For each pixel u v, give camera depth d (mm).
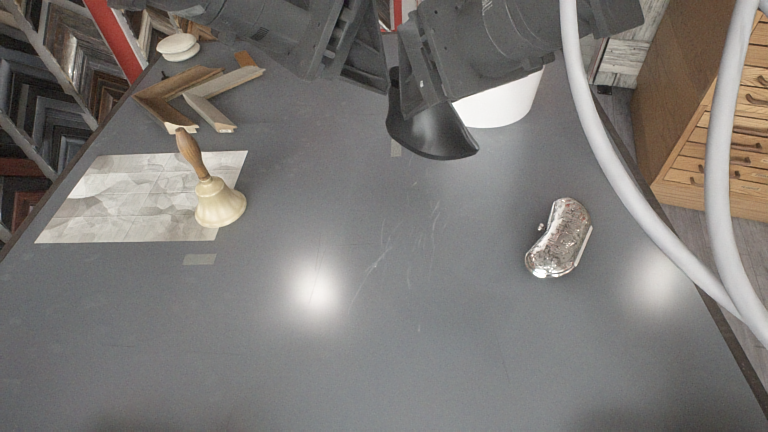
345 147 746
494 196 648
